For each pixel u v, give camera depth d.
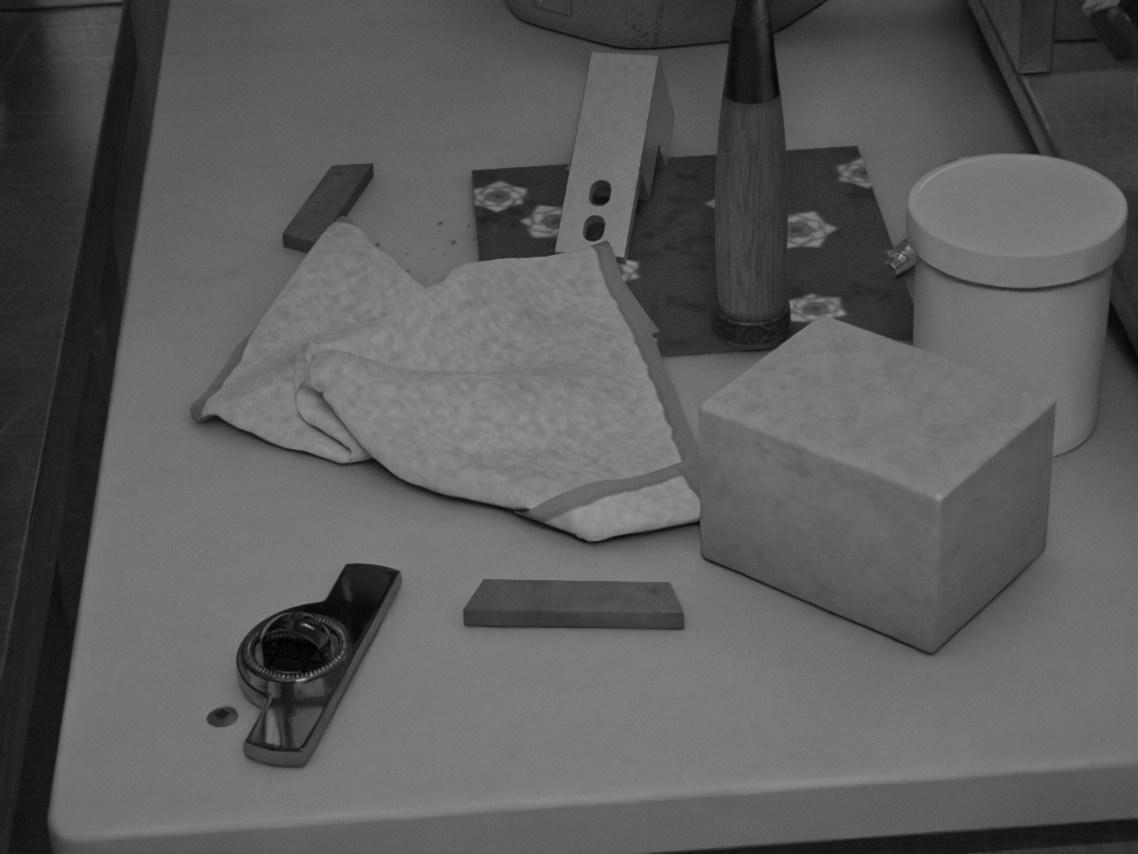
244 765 0.790
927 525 0.796
